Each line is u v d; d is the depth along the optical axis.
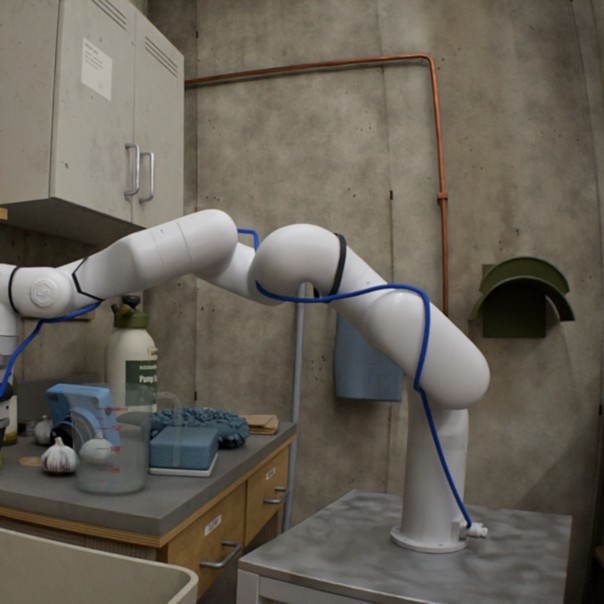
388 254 1.640
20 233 1.377
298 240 0.823
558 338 1.429
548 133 1.437
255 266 0.867
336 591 0.711
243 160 1.830
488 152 1.514
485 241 1.521
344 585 0.704
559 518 0.876
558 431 1.422
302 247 0.823
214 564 0.839
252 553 0.829
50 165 1.057
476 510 0.968
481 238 1.526
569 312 1.305
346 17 1.686
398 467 1.615
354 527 0.926
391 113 1.633
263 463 1.137
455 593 0.647
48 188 1.054
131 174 1.311
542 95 1.440
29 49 1.082
